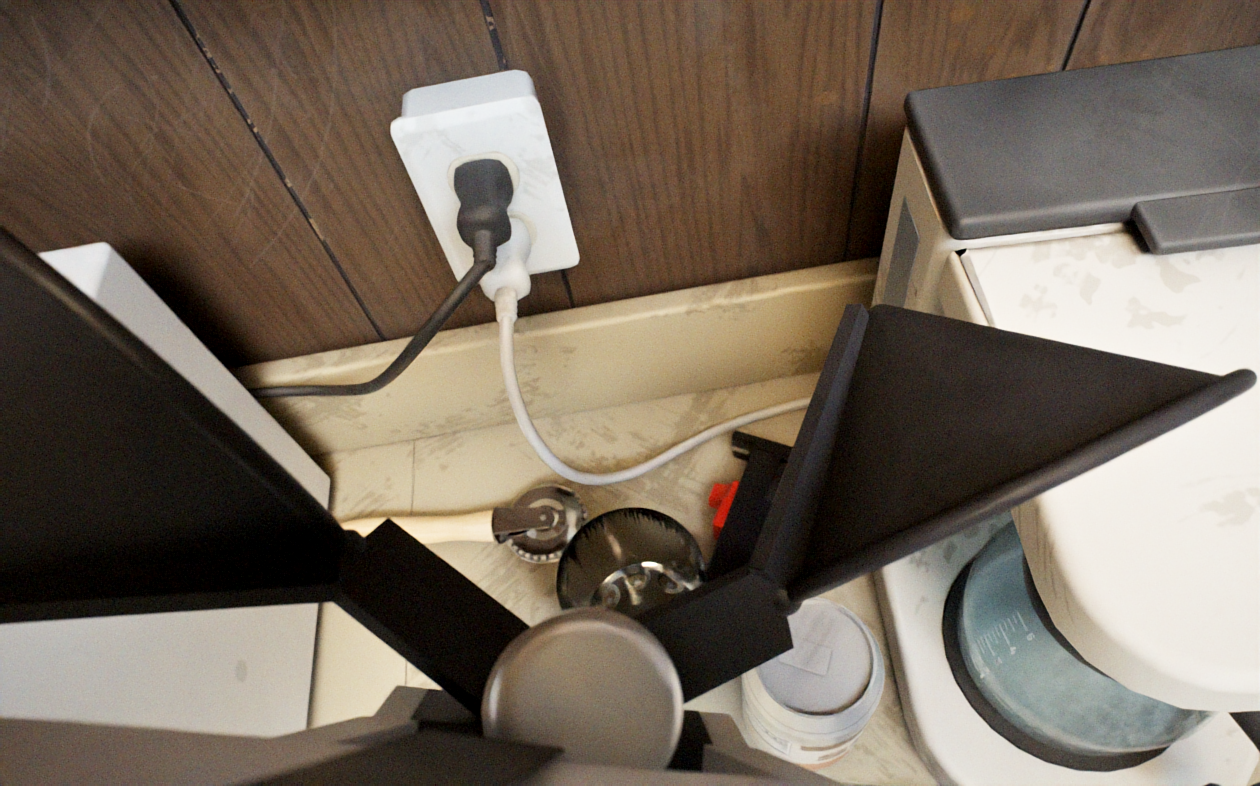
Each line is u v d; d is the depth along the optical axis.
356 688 0.505
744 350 0.555
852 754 0.449
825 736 0.357
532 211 0.416
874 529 0.115
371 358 0.521
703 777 0.075
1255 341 0.253
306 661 0.494
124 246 0.441
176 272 0.461
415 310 0.512
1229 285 0.265
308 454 0.601
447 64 0.374
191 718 0.376
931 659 0.435
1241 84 0.299
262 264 0.464
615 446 0.577
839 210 0.482
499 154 0.381
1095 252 0.280
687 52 0.383
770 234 0.492
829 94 0.412
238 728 0.411
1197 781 0.389
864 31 0.384
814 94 0.411
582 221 0.466
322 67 0.368
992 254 0.285
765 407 0.579
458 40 0.365
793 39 0.384
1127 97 0.303
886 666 0.472
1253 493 0.226
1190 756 0.395
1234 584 0.214
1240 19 0.403
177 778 0.064
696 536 0.532
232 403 0.459
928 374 0.129
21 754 0.065
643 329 0.523
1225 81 0.301
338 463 0.600
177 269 0.460
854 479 0.126
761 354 0.561
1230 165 0.278
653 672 0.085
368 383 0.424
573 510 0.536
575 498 0.541
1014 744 0.405
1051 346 0.128
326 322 0.512
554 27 0.365
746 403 0.583
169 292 0.474
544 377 0.554
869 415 0.132
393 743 0.068
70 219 0.422
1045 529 0.233
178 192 0.416
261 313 0.498
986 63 0.407
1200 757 0.394
